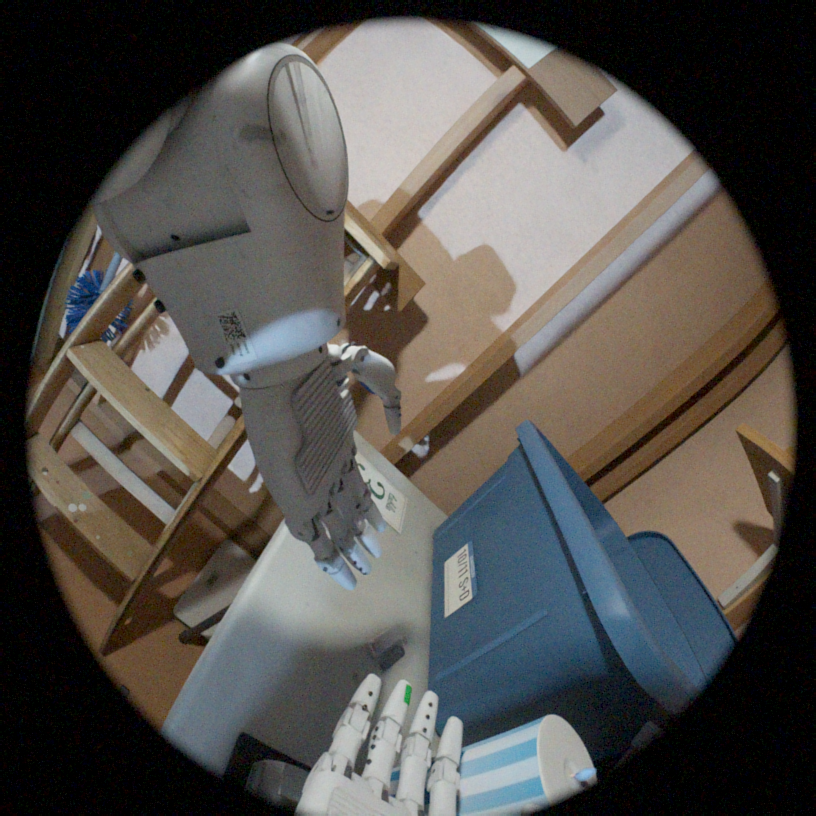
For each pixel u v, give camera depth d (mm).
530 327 784
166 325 946
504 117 691
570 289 744
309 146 113
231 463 1110
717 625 459
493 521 508
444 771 160
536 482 476
